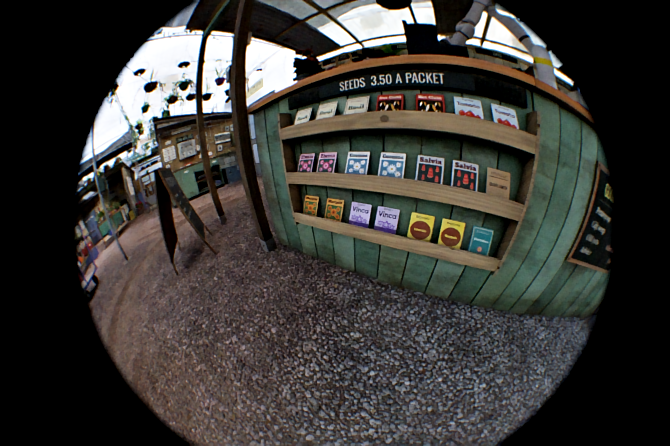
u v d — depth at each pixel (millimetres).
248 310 623
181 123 2121
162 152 2025
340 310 648
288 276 836
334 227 636
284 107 556
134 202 2911
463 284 515
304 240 899
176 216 1982
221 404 199
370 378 376
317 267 896
